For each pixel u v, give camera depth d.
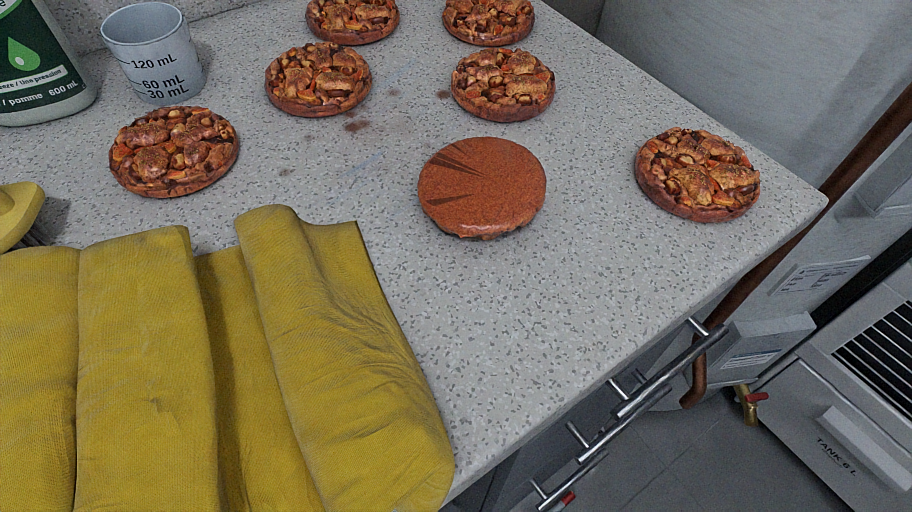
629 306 0.365
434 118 0.475
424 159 0.444
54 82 0.435
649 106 0.493
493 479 0.719
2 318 0.294
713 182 0.413
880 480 0.980
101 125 0.457
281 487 0.286
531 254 0.389
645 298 0.369
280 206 0.360
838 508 1.127
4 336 0.288
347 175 0.430
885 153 0.556
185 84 0.469
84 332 0.300
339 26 0.524
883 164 0.566
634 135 0.469
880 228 0.667
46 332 0.293
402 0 0.590
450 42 0.545
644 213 0.415
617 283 0.376
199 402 0.279
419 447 0.251
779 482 1.155
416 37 0.548
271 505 0.281
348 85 0.467
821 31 0.490
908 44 0.467
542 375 0.334
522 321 0.356
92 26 0.502
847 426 0.968
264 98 0.484
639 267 0.385
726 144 0.431
